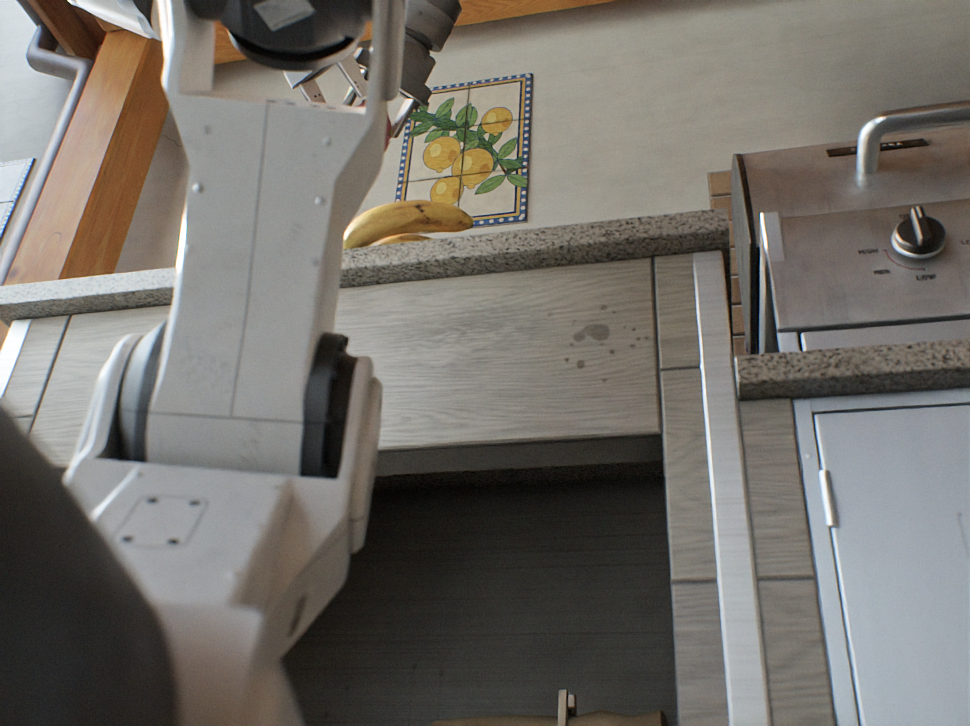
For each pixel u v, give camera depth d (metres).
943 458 0.807
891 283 0.931
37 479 0.183
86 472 0.604
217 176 0.673
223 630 0.299
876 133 1.064
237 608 0.310
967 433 0.814
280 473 0.642
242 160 0.676
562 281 0.999
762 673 0.744
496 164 2.055
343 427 0.656
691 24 2.169
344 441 0.656
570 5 2.160
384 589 1.458
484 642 1.378
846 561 0.779
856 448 0.829
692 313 0.940
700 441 0.864
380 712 1.357
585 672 1.323
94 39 2.656
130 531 0.519
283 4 0.665
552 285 0.999
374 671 1.392
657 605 1.351
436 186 2.060
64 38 2.526
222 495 0.578
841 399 0.859
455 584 1.437
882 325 0.915
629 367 0.924
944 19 2.001
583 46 2.212
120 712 0.206
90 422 0.647
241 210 0.671
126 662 0.212
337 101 2.305
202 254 0.664
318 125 0.684
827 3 2.106
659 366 0.918
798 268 0.969
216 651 0.292
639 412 0.895
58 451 1.028
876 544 0.781
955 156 1.088
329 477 0.665
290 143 0.681
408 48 1.320
